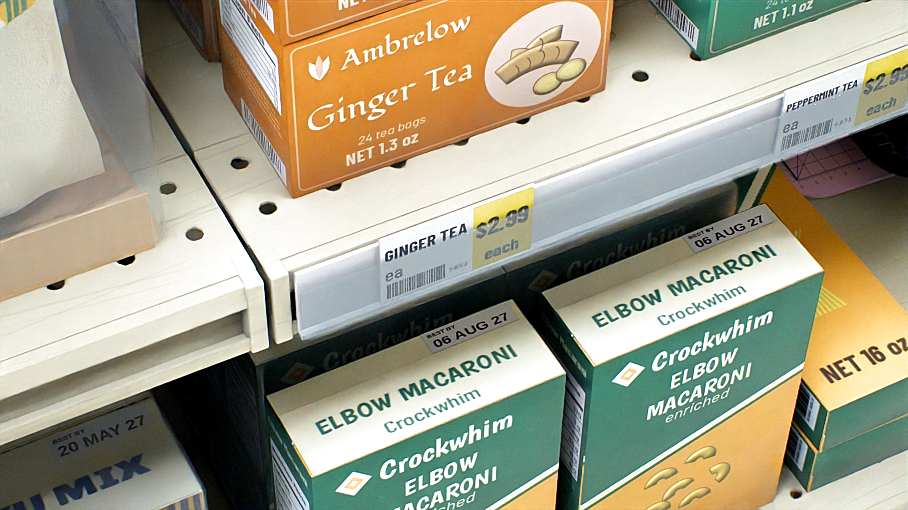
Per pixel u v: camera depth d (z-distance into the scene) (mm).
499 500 946
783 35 794
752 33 786
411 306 924
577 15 735
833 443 1056
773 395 999
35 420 699
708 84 775
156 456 840
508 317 920
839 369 1047
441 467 903
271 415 887
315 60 688
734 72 780
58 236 689
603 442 951
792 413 1022
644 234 968
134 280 705
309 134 712
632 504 1006
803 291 945
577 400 935
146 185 736
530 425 915
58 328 690
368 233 722
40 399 704
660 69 780
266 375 908
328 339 911
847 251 1103
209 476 1086
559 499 1004
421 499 913
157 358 718
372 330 921
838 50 789
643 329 916
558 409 917
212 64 779
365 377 896
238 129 756
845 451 1069
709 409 978
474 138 754
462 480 919
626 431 954
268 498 975
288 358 907
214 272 708
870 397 1040
